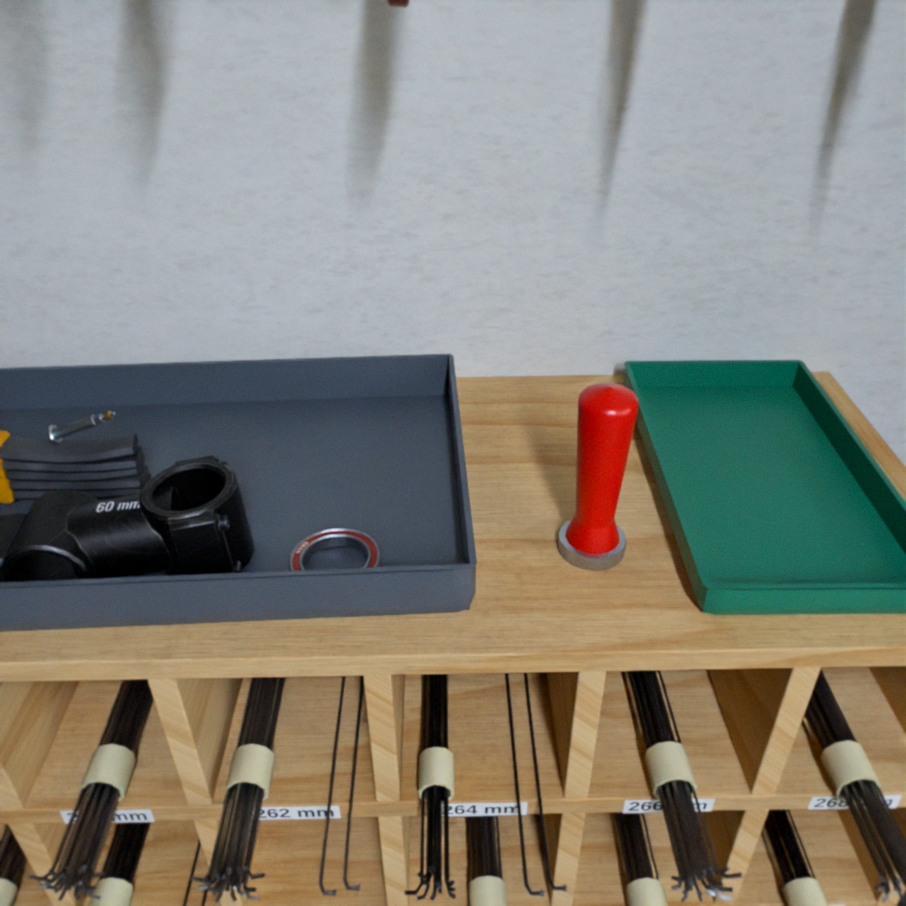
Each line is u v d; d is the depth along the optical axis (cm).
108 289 50.0
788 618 36.0
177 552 35.2
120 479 42.1
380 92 43.9
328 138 45.2
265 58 42.9
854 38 42.7
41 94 43.7
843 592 34.8
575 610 36.5
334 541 39.3
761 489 43.1
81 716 44.8
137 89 43.6
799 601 35.1
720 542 39.7
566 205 47.5
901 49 43.1
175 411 50.0
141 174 46.1
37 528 35.1
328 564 38.7
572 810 41.0
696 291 50.6
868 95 44.3
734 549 39.3
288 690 46.1
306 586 34.5
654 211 47.8
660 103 44.4
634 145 45.6
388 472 44.6
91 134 44.9
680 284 50.3
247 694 45.9
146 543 35.6
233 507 36.2
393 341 52.3
